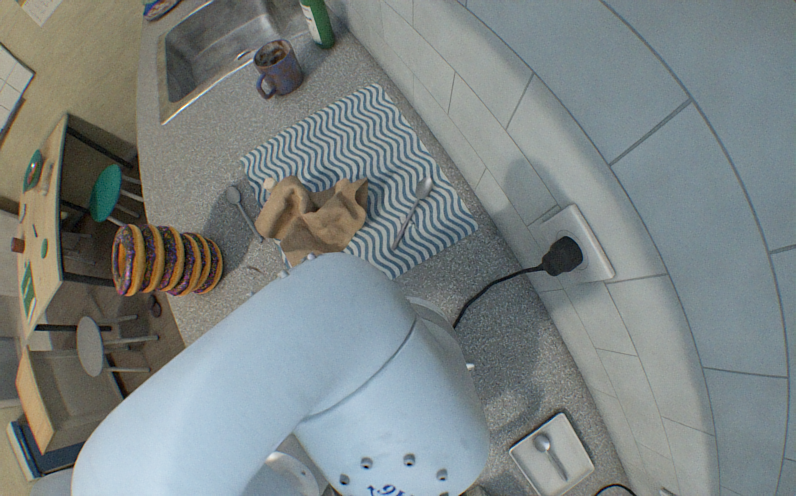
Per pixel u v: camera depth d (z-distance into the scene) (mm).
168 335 1352
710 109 96
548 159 275
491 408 454
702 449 181
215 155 536
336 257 118
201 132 548
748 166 88
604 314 312
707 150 112
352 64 567
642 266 217
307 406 75
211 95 566
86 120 1009
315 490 361
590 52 154
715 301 145
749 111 72
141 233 321
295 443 414
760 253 96
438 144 531
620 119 167
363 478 89
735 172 98
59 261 691
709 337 159
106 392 1093
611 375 352
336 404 91
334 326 88
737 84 71
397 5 337
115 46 820
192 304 485
